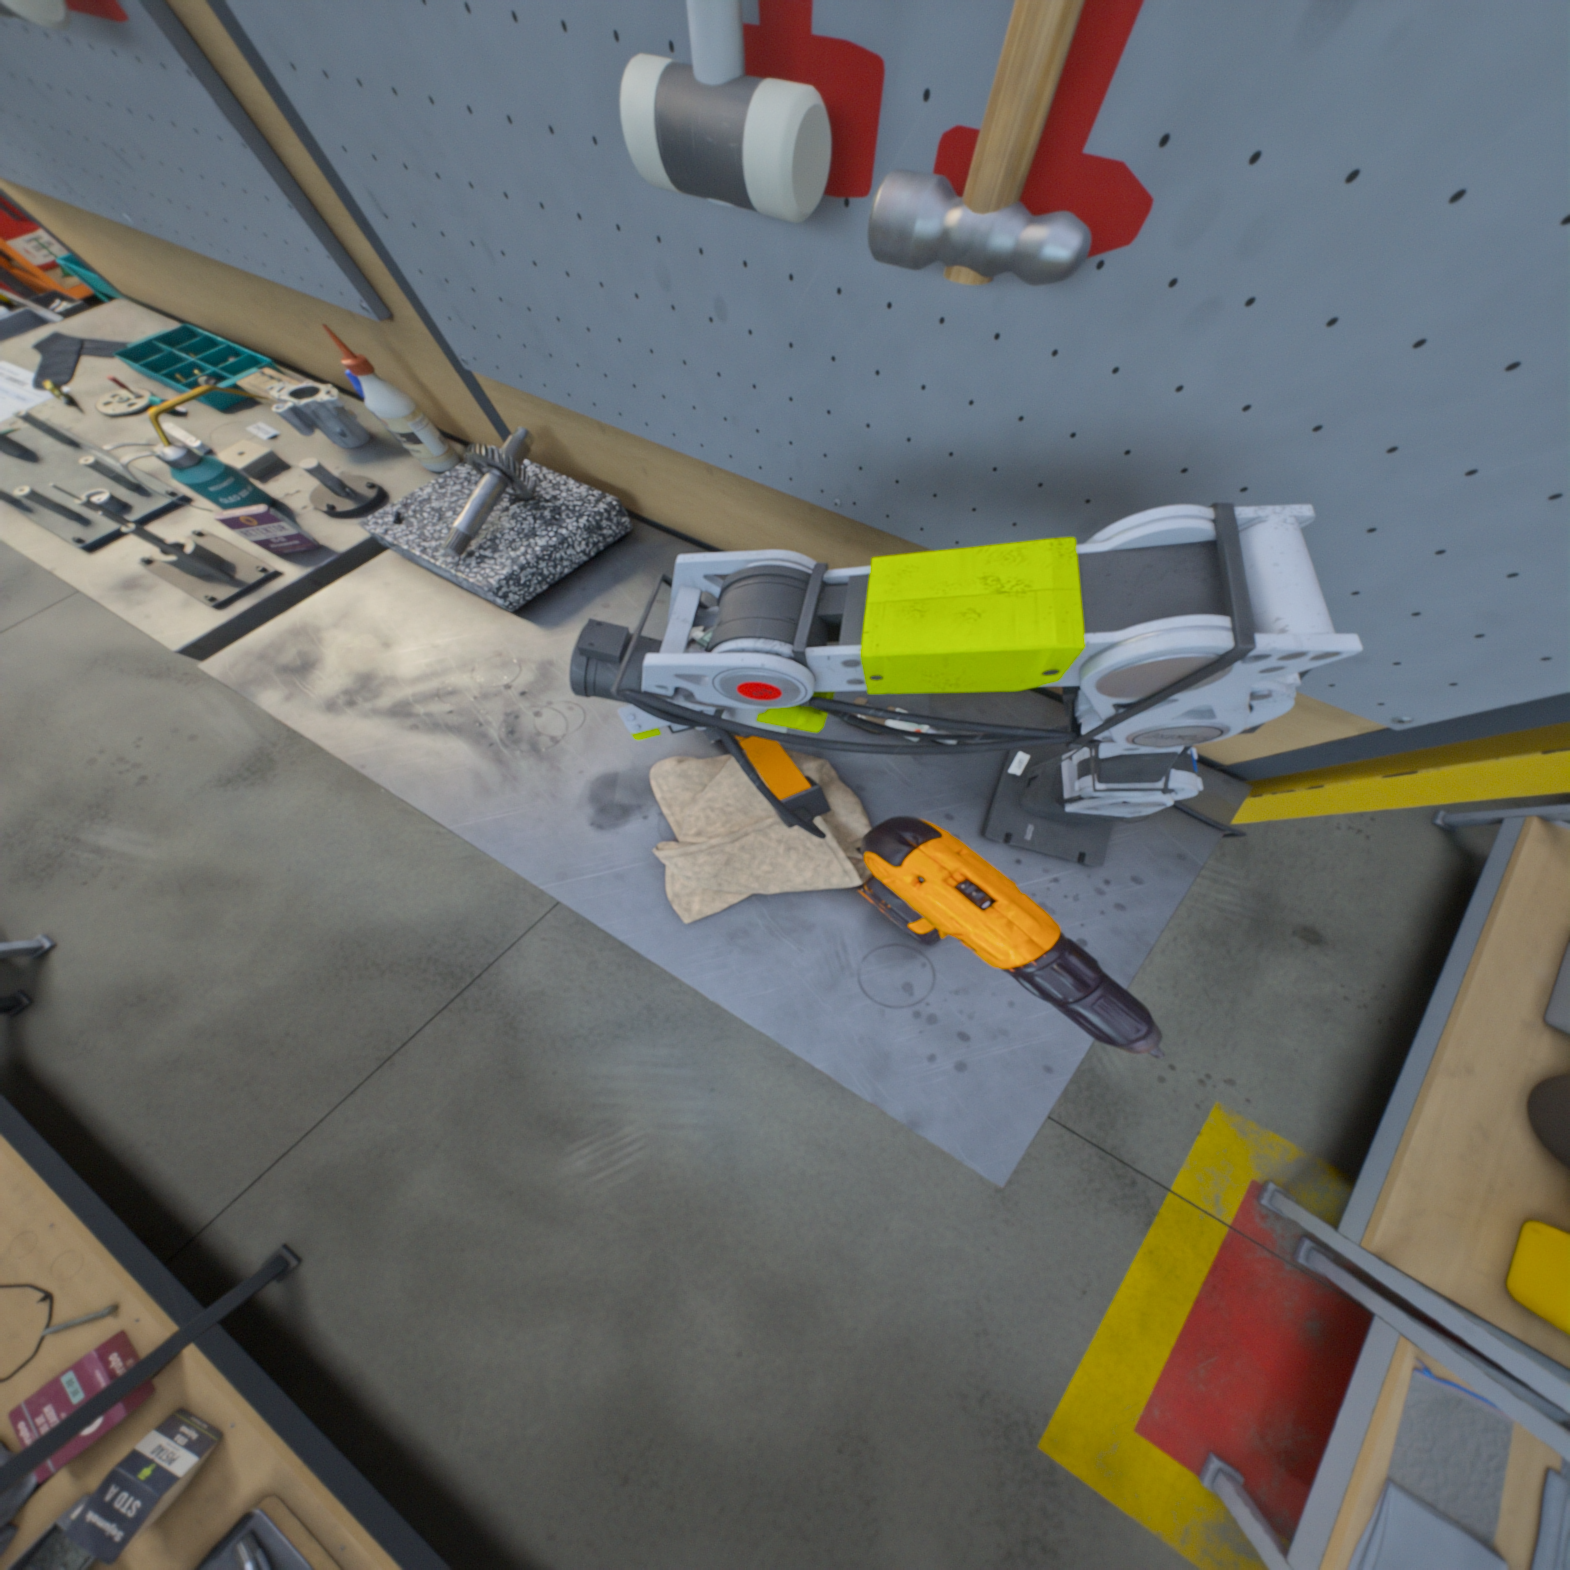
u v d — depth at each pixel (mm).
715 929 448
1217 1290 995
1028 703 536
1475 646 274
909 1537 873
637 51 228
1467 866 1319
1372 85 150
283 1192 1074
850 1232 1037
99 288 1052
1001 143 168
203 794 1438
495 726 532
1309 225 178
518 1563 866
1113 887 459
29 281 2282
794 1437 922
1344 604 289
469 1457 917
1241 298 202
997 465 321
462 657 567
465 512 529
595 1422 933
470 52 261
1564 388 182
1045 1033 413
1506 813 1239
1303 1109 1112
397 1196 1069
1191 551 151
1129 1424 924
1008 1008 421
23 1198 919
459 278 412
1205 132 172
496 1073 1157
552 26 235
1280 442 237
